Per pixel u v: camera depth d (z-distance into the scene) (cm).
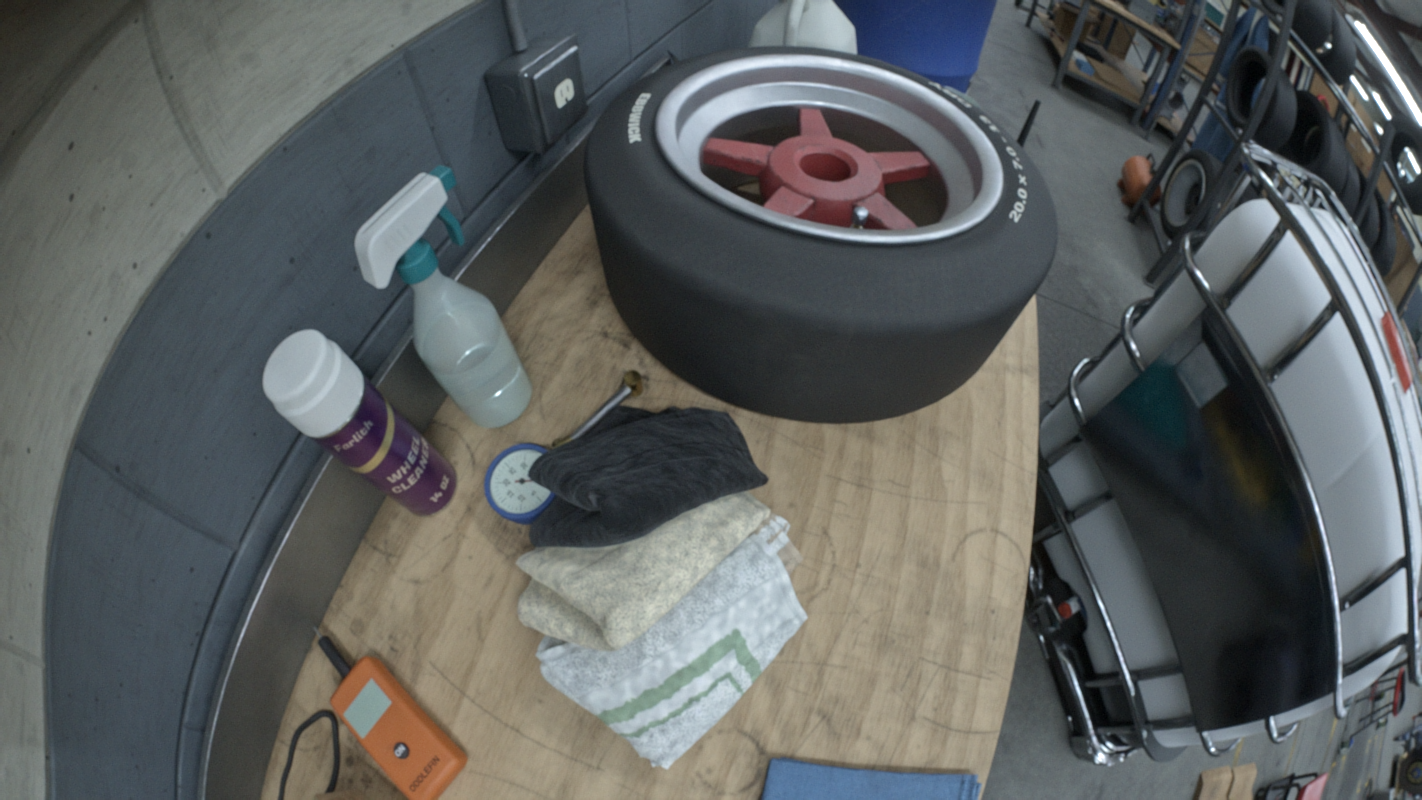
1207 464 61.7
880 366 39.7
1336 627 27.1
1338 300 30.0
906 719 37.0
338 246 35.3
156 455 21.9
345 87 29.3
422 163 41.1
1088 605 99.4
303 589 36.3
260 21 18.8
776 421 51.4
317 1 22.5
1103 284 189.8
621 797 33.8
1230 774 78.0
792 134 62.5
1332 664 24.9
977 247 37.8
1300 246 35.9
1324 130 72.8
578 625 34.9
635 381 50.4
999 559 44.0
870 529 45.8
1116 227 213.3
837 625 41.4
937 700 37.7
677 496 38.2
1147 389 73.5
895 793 32.7
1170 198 183.2
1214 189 138.2
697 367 46.9
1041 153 243.6
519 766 34.6
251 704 29.2
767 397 45.9
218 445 28.0
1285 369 44.3
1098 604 92.8
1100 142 263.0
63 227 8.9
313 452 38.6
